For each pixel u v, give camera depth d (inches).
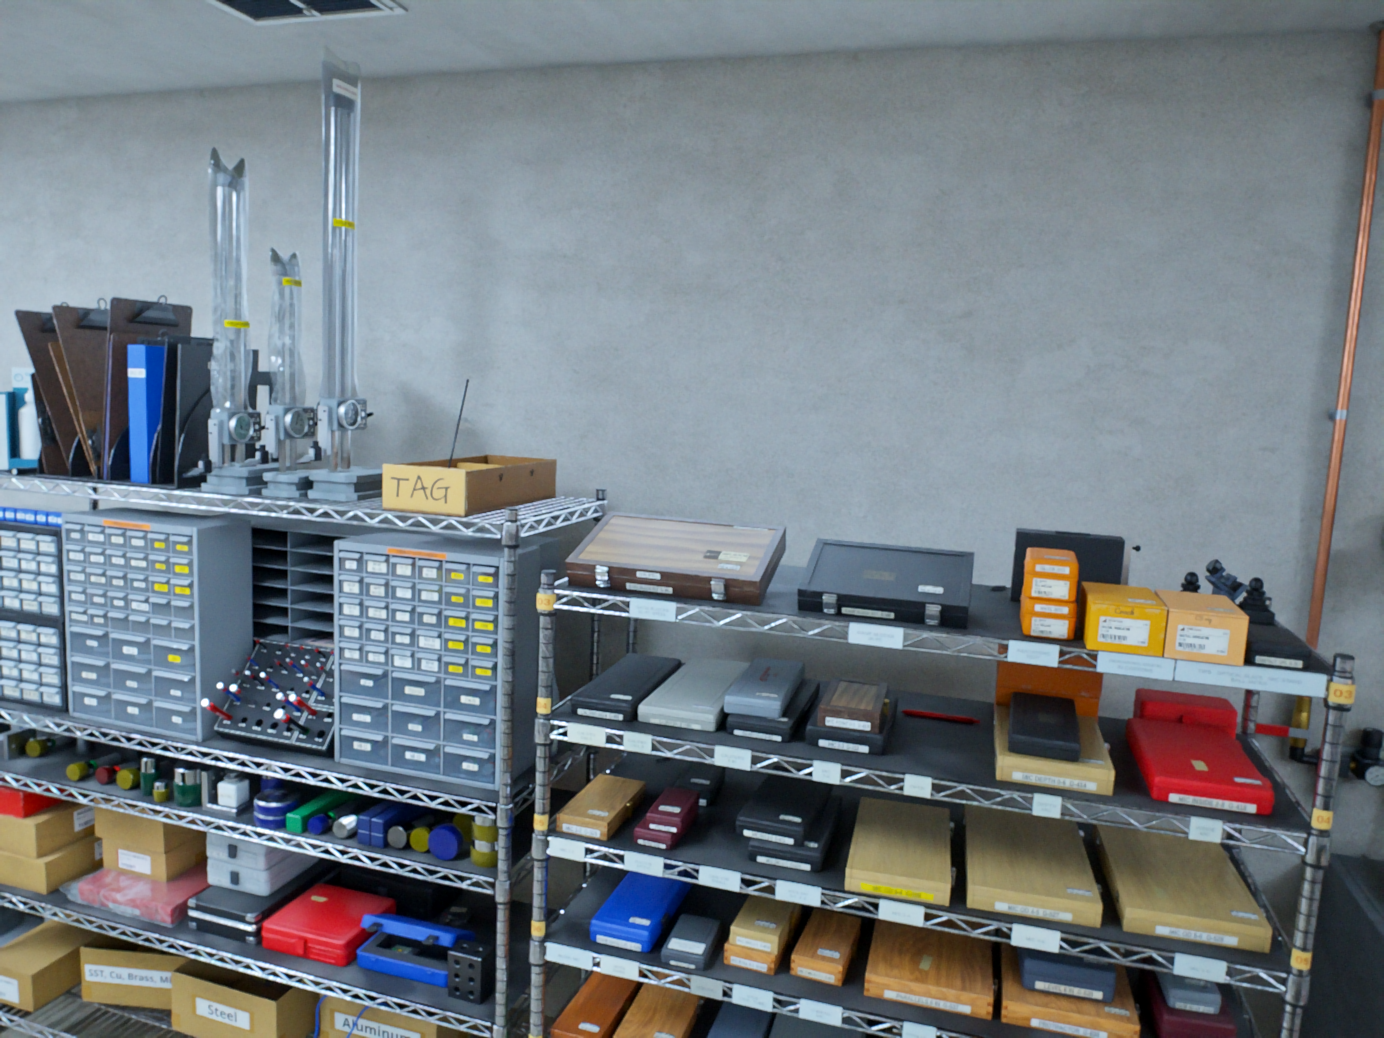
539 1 76.00
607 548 67.67
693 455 92.30
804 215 86.83
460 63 91.93
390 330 100.28
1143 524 81.50
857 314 86.44
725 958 67.26
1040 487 83.57
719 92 87.80
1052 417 82.66
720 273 89.62
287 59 92.68
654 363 92.41
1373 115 72.09
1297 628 78.93
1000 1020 62.31
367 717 79.22
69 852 93.89
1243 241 77.01
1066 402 82.21
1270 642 53.99
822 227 86.49
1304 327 76.43
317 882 93.22
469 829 80.76
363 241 100.07
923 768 61.04
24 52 93.07
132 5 79.91
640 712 67.04
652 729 65.81
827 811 70.98
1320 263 75.61
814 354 87.94
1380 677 77.54
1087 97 79.13
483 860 76.68
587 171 92.24
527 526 73.35
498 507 78.17
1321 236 75.39
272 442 78.59
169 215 106.82
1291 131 75.18
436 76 95.68
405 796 76.72
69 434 85.81
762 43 83.05
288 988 100.11
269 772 80.60
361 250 100.25
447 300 98.01
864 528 88.36
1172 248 78.56
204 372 83.01
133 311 83.69
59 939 99.75
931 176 83.34
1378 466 75.98
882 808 71.57
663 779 78.75
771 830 65.60
